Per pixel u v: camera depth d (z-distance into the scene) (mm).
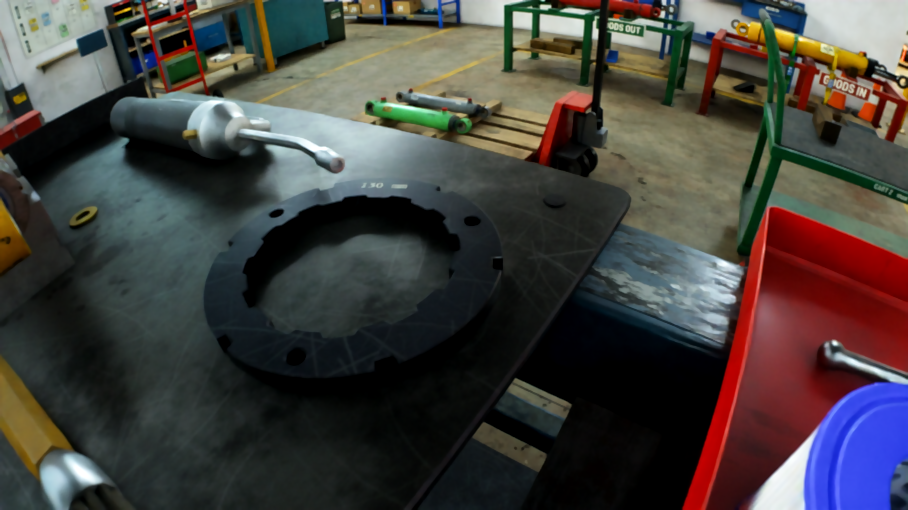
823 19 3311
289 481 185
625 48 4615
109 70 4797
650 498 274
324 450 198
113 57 4767
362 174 388
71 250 331
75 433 196
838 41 3338
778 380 222
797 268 292
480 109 2489
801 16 3102
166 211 366
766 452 191
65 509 135
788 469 130
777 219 289
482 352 239
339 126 476
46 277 293
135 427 202
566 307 290
